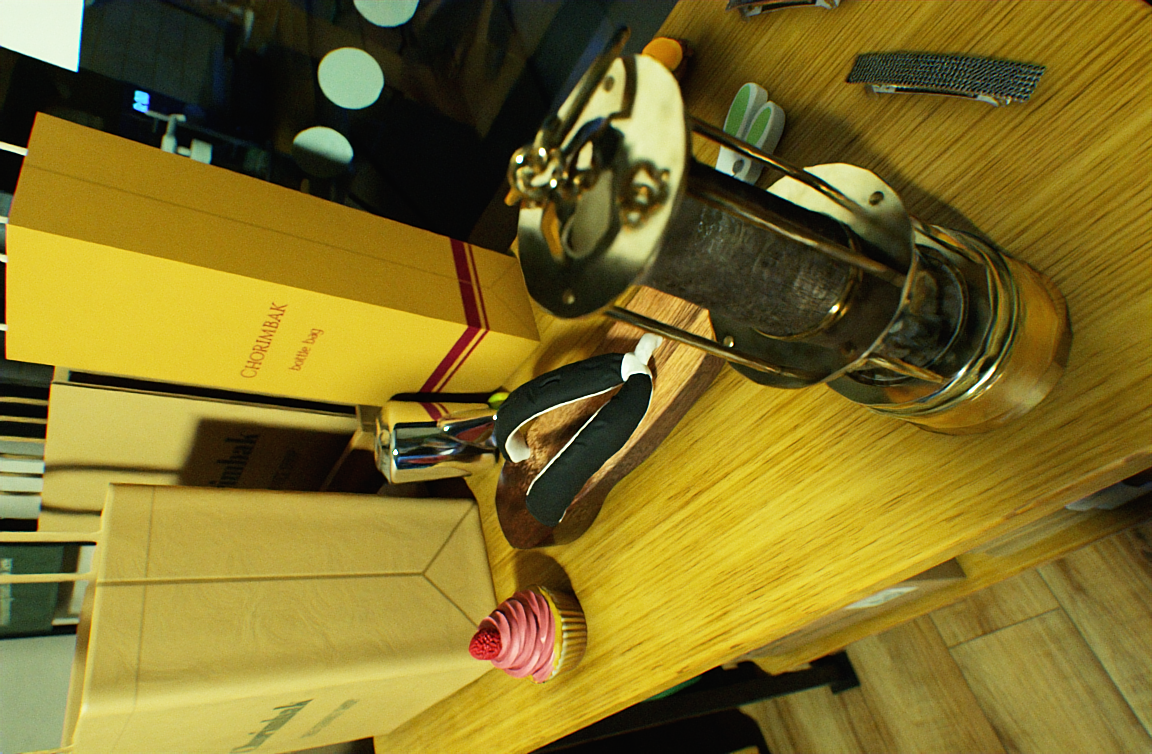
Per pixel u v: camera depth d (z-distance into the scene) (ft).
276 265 1.398
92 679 1.205
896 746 3.550
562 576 1.573
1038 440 0.825
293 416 1.879
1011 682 3.165
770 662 3.473
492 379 1.879
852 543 1.004
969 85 0.904
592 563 1.490
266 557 1.508
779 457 1.127
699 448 1.275
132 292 1.303
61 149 1.252
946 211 0.952
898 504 0.955
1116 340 0.775
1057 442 0.809
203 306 1.379
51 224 1.158
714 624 1.194
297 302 1.433
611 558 1.440
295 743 1.954
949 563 2.745
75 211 1.199
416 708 1.972
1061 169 0.842
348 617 1.536
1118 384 0.768
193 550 1.429
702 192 0.459
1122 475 0.802
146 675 1.254
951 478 0.902
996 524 0.856
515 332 1.737
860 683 3.744
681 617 1.258
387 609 1.600
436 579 1.722
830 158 1.120
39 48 1.462
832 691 3.863
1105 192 0.802
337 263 1.503
